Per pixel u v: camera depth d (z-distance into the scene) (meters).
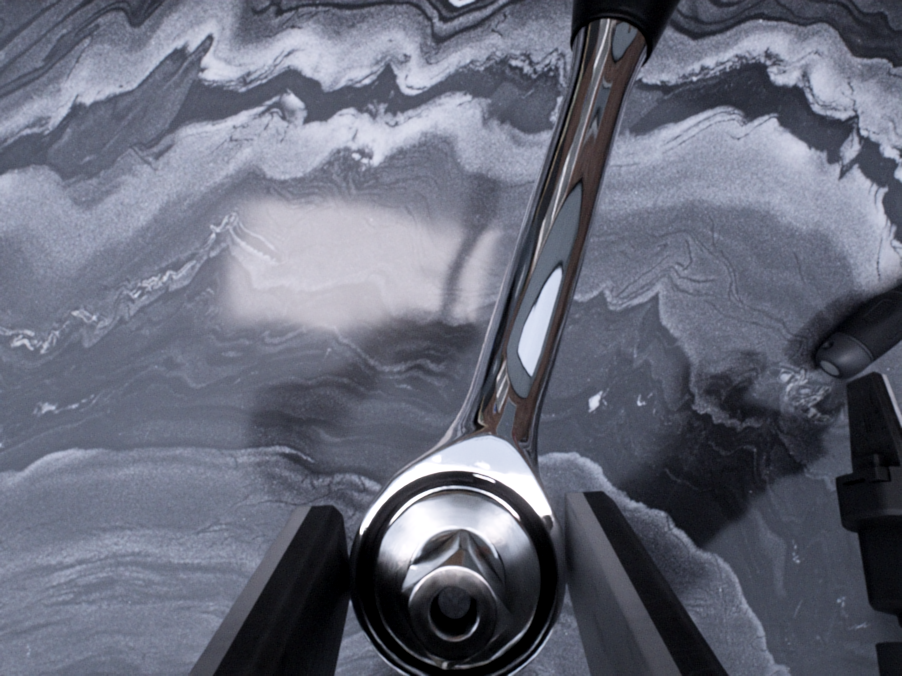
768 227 0.339
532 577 0.090
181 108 0.317
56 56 0.311
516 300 0.108
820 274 0.344
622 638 0.065
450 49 0.320
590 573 0.081
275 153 0.322
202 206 0.323
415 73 0.321
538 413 0.106
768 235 0.340
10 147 0.315
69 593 0.344
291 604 0.071
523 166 0.329
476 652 0.071
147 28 0.312
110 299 0.326
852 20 0.328
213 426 0.337
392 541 0.092
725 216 0.337
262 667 0.060
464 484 0.099
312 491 0.344
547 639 0.091
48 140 0.316
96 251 0.323
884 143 0.337
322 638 0.080
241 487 0.341
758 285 0.343
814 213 0.339
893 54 0.331
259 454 0.340
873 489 0.255
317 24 0.316
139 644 0.349
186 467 0.339
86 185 0.319
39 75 0.312
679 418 0.349
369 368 0.337
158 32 0.312
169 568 0.345
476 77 0.323
